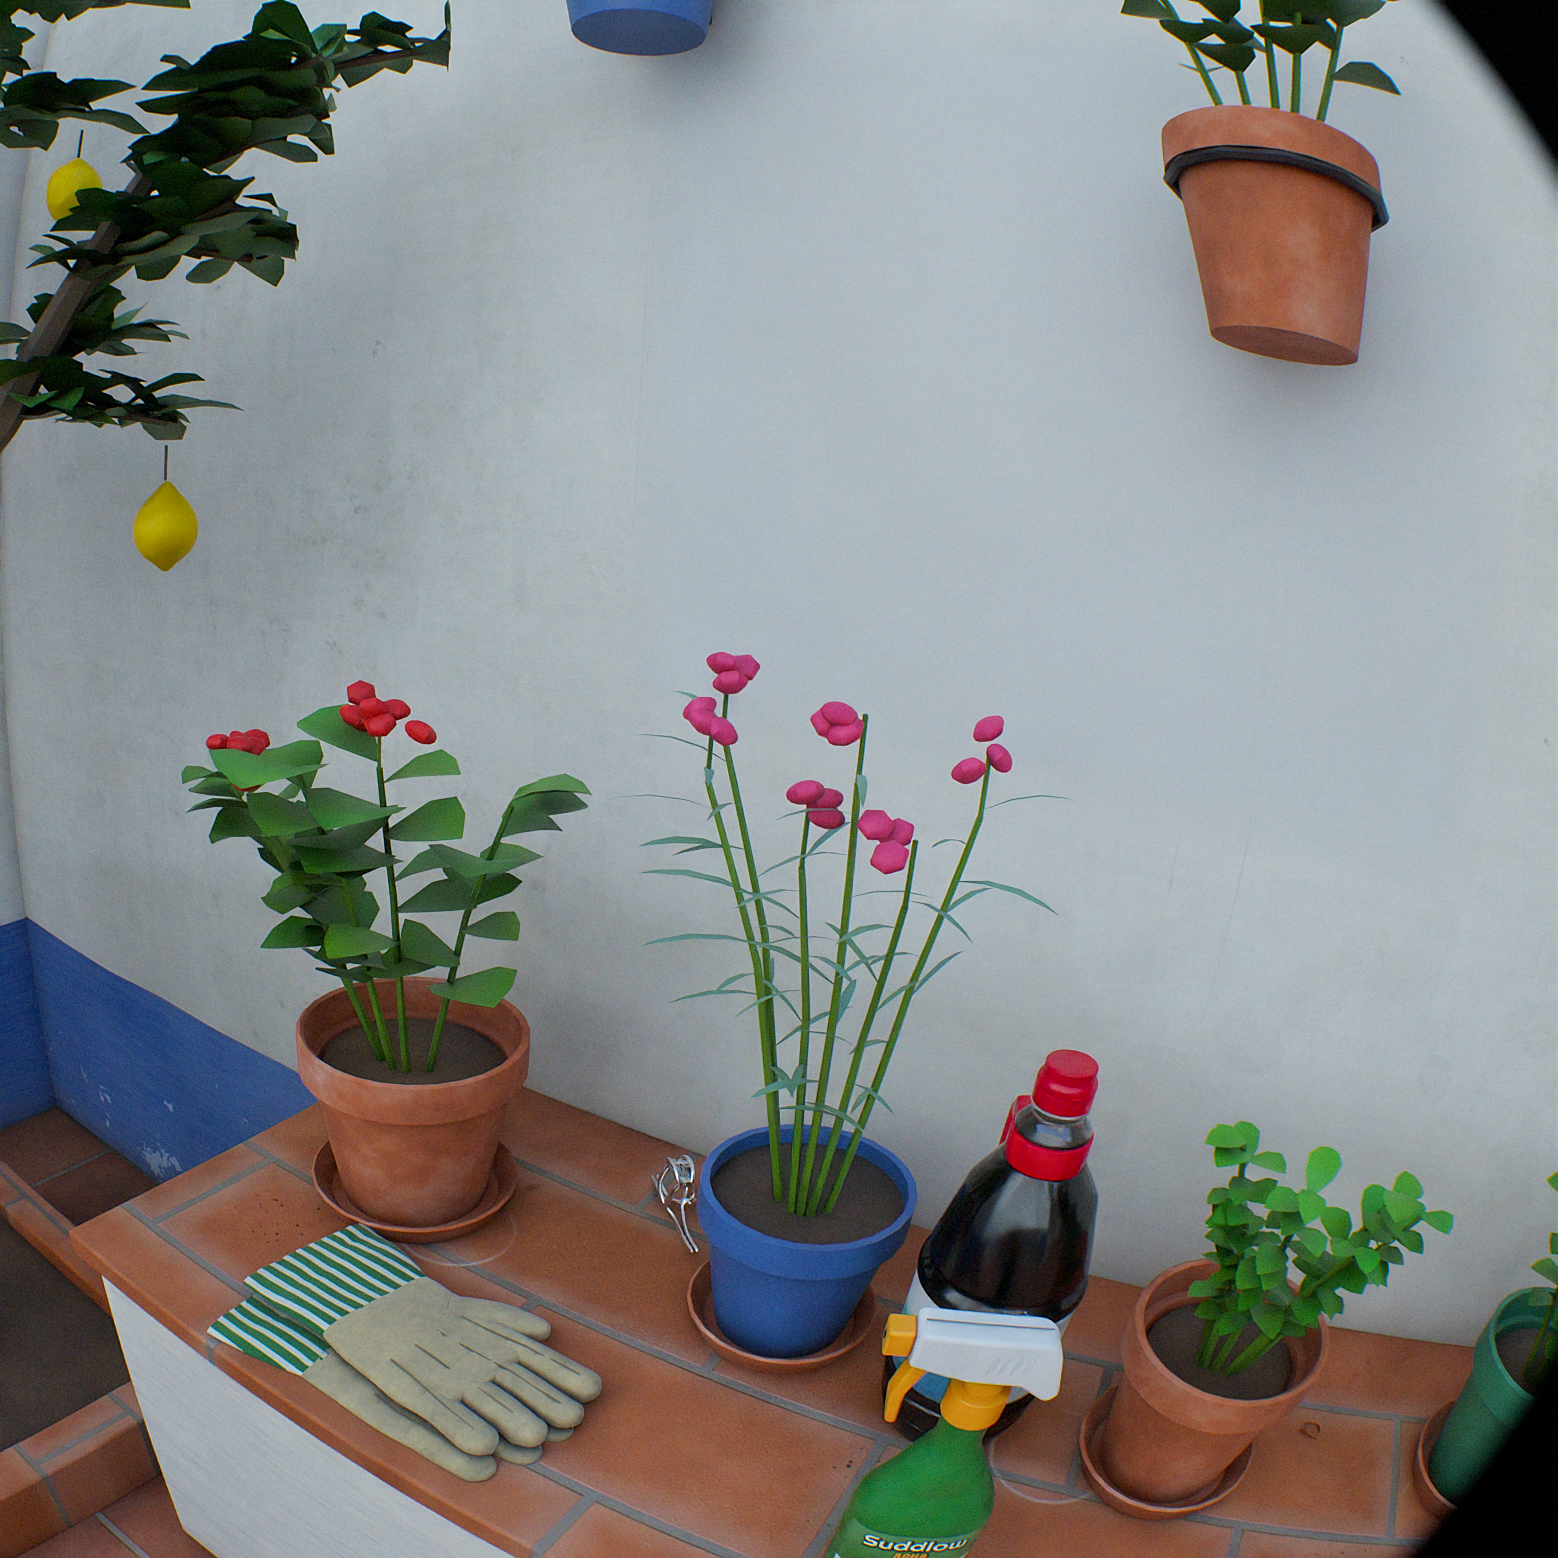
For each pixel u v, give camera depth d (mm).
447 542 970
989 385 676
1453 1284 528
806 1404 627
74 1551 826
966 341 677
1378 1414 484
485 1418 596
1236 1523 438
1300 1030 615
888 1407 437
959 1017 777
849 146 687
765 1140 747
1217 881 644
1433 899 541
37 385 746
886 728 773
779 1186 677
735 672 593
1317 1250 377
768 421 777
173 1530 892
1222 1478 478
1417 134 425
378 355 976
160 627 1240
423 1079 797
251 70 587
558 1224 831
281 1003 1239
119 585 1277
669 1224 834
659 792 895
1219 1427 427
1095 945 705
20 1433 906
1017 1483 528
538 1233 818
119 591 1279
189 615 1203
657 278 802
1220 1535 433
